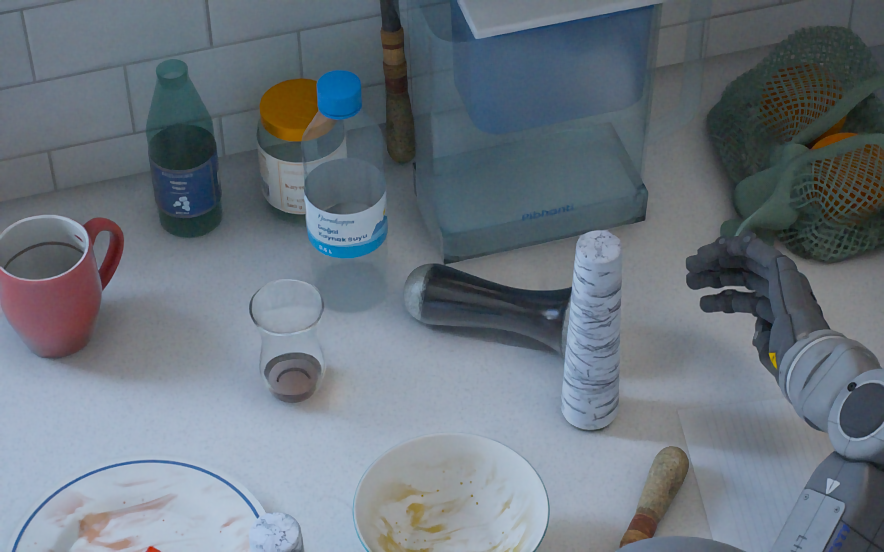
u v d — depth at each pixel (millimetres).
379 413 1578
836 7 1880
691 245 1703
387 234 1718
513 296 1601
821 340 1392
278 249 1707
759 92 1730
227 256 1702
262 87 1751
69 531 1487
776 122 1732
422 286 1611
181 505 1504
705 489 1519
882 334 1628
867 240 1689
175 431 1568
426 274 1615
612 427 1564
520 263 1691
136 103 1724
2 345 1634
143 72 1703
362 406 1583
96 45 1670
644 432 1560
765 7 1855
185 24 1682
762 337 1526
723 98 1747
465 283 1610
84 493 1505
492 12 1530
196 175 1668
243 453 1552
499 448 1473
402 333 1637
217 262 1697
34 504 1493
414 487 1485
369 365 1613
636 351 1619
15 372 1614
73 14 1643
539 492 1446
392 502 1475
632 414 1573
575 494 1519
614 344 1502
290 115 1666
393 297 1666
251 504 1491
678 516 1503
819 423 1368
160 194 1689
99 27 1659
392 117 1745
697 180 1759
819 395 1358
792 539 1313
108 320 1652
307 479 1533
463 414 1576
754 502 1510
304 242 1712
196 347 1630
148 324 1648
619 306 1481
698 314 1647
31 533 1478
